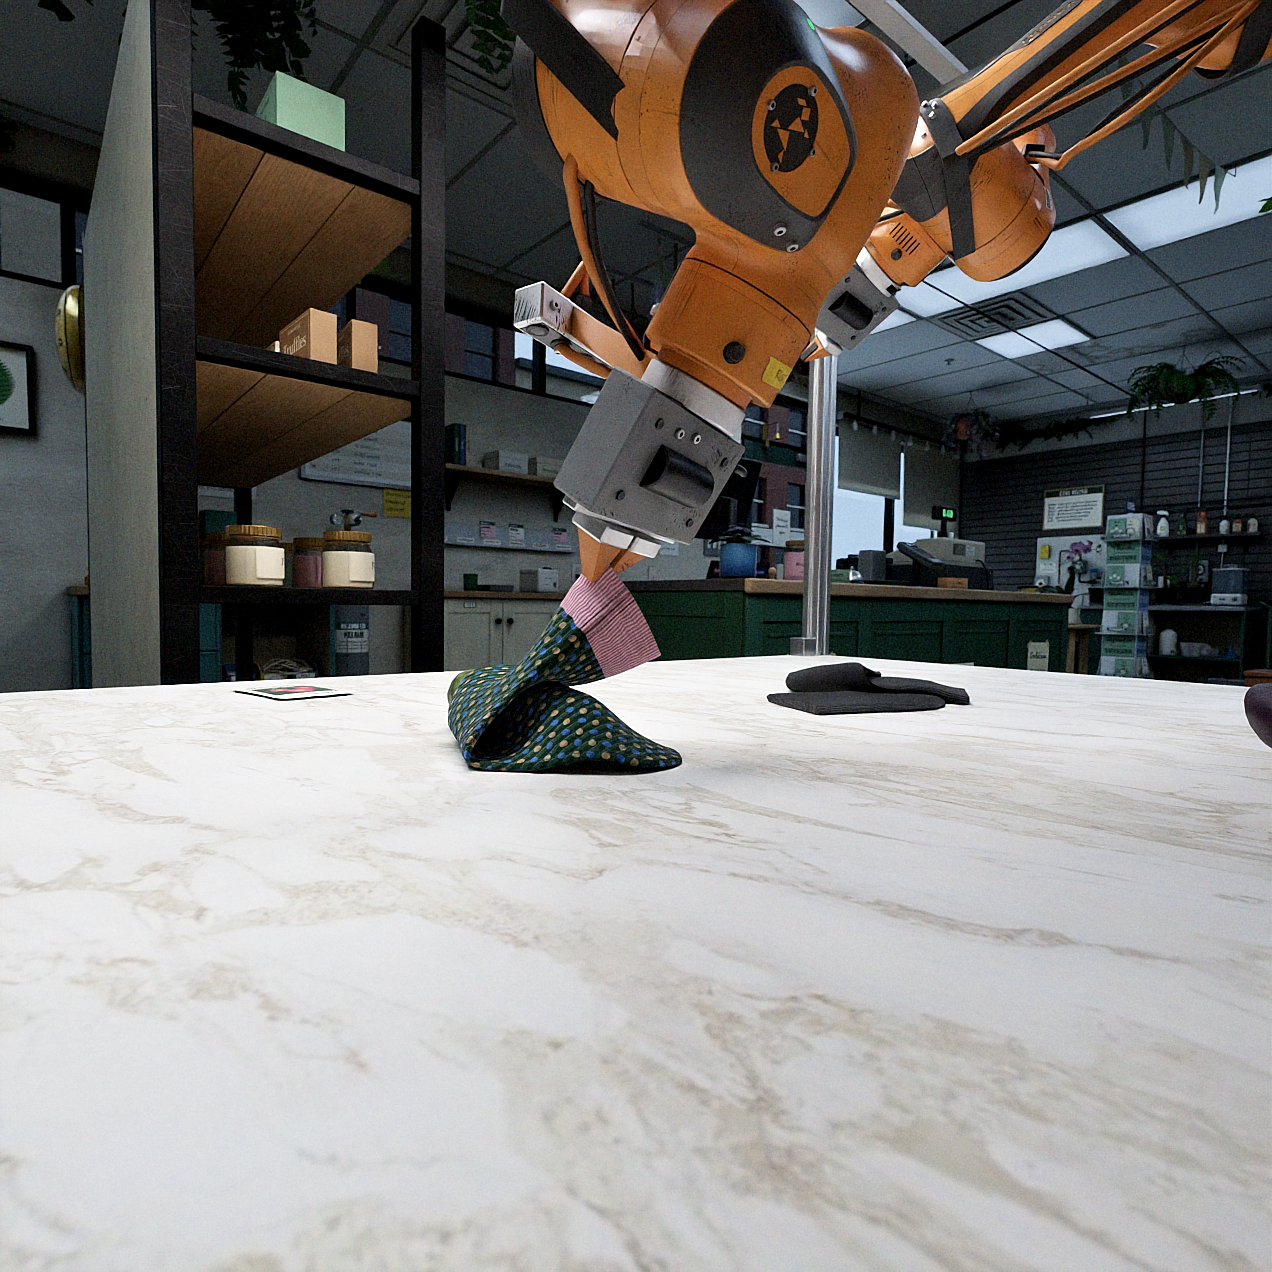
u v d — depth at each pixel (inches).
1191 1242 4.59
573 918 9.16
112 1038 6.53
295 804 14.05
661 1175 5.06
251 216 47.21
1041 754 20.11
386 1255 4.41
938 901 9.88
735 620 81.85
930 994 7.49
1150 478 260.92
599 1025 6.85
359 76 107.15
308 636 141.56
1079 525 278.18
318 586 52.63
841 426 258.53
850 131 13.84
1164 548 258.40
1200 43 22.84
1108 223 143.43
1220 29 22.57
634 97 13.24
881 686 31.07
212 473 74.09
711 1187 4.96
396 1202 4.80
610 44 13.52
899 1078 6.15
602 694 31.86
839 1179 5.05
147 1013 6.93
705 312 16.16
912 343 211.43
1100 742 22.10
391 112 114.95
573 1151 5.27
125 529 49.77
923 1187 4.99
